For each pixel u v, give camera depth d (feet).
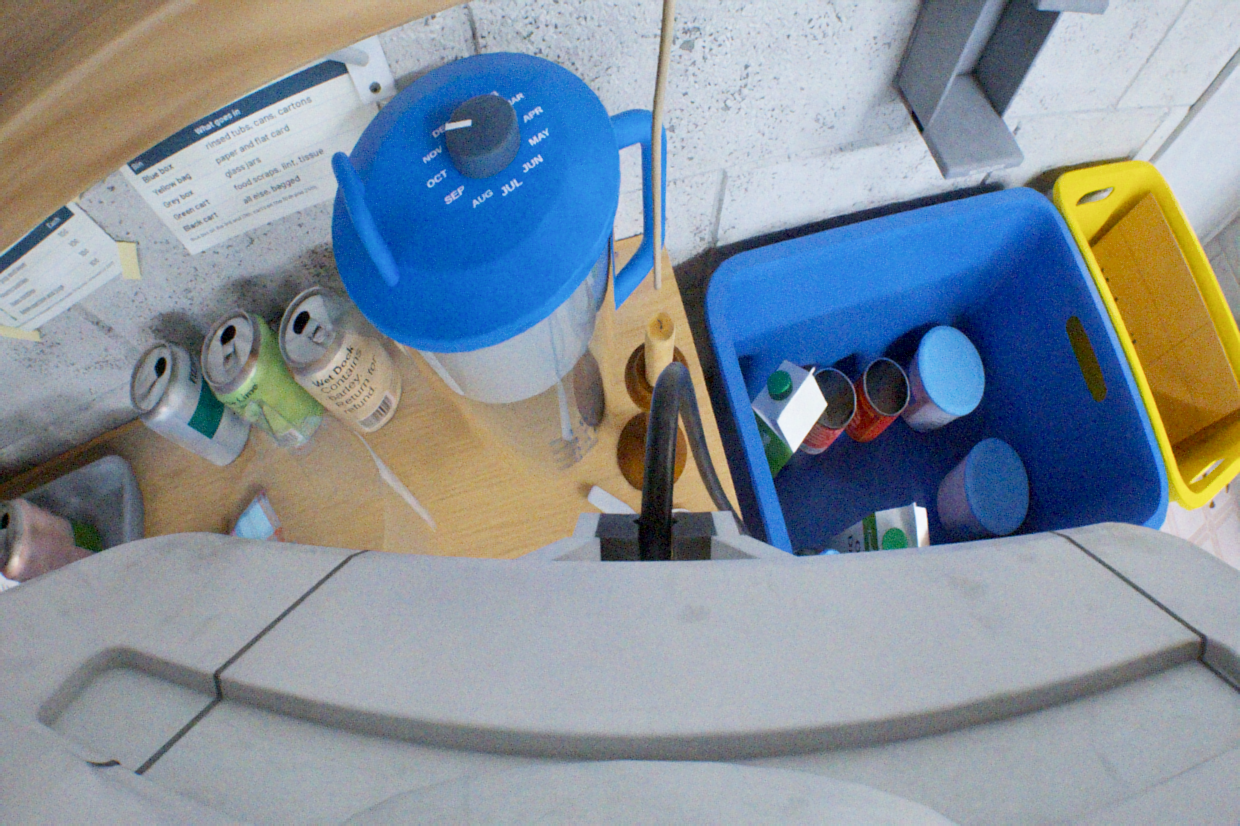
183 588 0.210
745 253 1.821
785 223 1.924
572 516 1.457
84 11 0.189
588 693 0.172
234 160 0.984
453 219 0.748
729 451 2.247
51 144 0.189
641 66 1.199
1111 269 2.421
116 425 1.524
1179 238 2.020
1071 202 2.140
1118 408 1.749
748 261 1.812
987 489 2.273
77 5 0.193
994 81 1.350
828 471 2.696
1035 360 2.175
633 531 0.390
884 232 1.862
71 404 1.318
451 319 0.718
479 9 0.957
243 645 0.178
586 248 0.757
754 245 1.989
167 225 1.020
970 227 1.997
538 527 1.447
